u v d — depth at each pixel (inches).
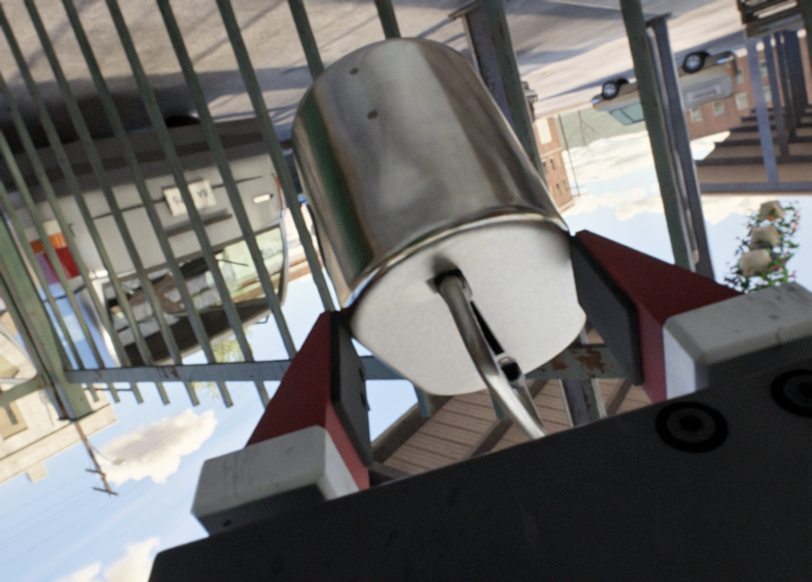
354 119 5.13
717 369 3.28
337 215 5.01
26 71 44.51
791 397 2.78
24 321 60.62
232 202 35.27
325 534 2.94
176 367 46.40
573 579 2.40
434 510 2.87
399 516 2.90
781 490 2.45
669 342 3.59
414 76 5.22
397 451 286.31
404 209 4.58
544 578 2.44
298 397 4.27
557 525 2.61
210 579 2.92
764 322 3.32
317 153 5.39
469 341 4.25
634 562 2.38
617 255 4.62
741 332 3.30
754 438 2.68
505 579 2.48
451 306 4.40
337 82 5.40
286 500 3.44
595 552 2.46
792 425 2.68
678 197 20.89
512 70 22.47
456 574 2.56
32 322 59.67
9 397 60.97
